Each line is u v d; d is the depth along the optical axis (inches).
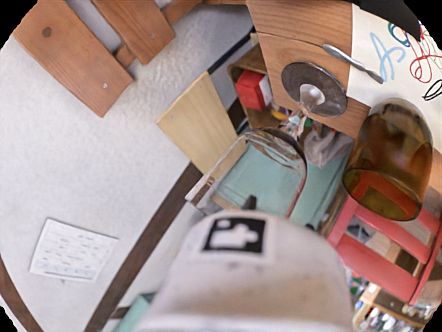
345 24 4.77
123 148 23.30
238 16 26.07
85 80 14.64
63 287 22.73
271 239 2.70
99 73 15.34
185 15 20.22
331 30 5.38
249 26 28.84
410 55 3.74
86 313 28.33
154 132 25.85
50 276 20.12
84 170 20.33
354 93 7.17
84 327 28.90
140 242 32.83
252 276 2.19
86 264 24.94
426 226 16.61
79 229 22.21
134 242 31.76
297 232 2.96
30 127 13.53
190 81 26.27
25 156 14.07
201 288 2.09
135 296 38.51
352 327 2.00
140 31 16.01
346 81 6.98
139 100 22.02
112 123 20.73
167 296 2.14
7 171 12.69
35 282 18.26
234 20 25.99
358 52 5.39
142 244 33.44
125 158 24.14
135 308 38.20
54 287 21.29
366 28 4.30
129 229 29.71
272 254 2.48
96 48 13.84
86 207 22.30
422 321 50.73
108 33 15.24
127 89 20.19
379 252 127.09
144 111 23.25
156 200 31.75
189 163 33.86
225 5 23.28
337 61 6.44
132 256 32.65
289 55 7.76
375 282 16.95
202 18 22.12
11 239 14.44
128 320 37.59
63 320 23.92
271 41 7.61
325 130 24.06
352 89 7.07
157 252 37.95
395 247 86.54
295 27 6.24
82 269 24.59
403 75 4.65
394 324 77.26
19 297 15.54
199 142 28.45
